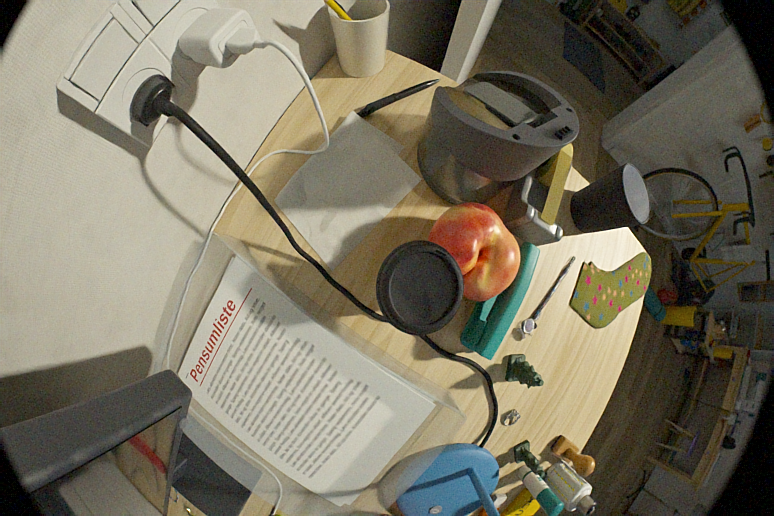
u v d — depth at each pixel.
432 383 0.251
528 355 0.252
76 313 0.103
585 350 0.250
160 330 0.238
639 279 0.253
